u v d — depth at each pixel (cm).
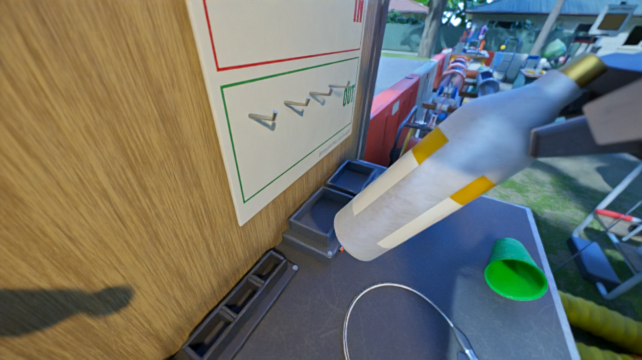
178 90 21.3
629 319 110.0
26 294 16.4
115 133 18.1
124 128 18.5
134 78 18.1
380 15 101.6
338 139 59.3
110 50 16.3
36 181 15.2
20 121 13.8
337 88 49.4
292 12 30.3
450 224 55.9
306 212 52.1
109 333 22.7
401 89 216.3
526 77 349.0
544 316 38.5
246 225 37.0
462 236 52.8
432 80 441.3
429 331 35.8
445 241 51.3
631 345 106.1
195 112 23.4
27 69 13.4
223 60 23.7
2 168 13.8
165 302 27.5
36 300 17.0
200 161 25.7
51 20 13.7
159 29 18.5
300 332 34.9
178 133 22.5
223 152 27.6
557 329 36.9
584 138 14.8
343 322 36.4
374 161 184.8
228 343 31.9
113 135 18.0
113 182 19.0
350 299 39.5
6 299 15.6
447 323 36.9
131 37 17.1
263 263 40.6
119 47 16.7
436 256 47.8
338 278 42.7
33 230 15.7
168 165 22.6
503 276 44.1
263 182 36.4
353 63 52.7
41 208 15.8
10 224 14.7
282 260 40.9
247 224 37.1
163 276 26.1
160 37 18.7
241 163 30.7
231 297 35.0
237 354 32.3
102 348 22.5
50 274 17.3
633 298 133.5
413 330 35.9
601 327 110.5
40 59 13.7
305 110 40.7
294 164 43.3
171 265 26.6
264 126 32.5
